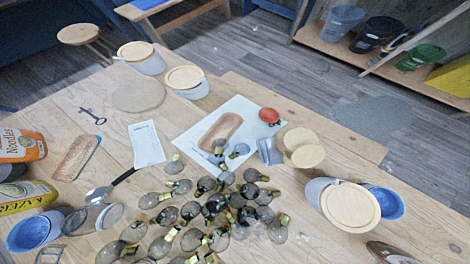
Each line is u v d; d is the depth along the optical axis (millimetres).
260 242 291
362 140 673
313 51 1501
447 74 1045
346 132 690
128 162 356
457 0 934
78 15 1452
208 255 267
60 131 391
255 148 368
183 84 348
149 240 293
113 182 328
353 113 1194
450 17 765
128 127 393
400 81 1190
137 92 427
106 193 325
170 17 1750
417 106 1228
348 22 1144
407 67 1184
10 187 284
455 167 1025
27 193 289
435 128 1146
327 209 239
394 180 336
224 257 281
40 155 350
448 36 1117
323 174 342
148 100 415
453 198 947
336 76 1365
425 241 289
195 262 261
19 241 258
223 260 281
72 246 290
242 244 289
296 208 314
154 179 340
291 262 278
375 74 1372
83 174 346
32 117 409
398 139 1111
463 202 937
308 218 306
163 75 467
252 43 1556
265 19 1722
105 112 414
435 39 1171
